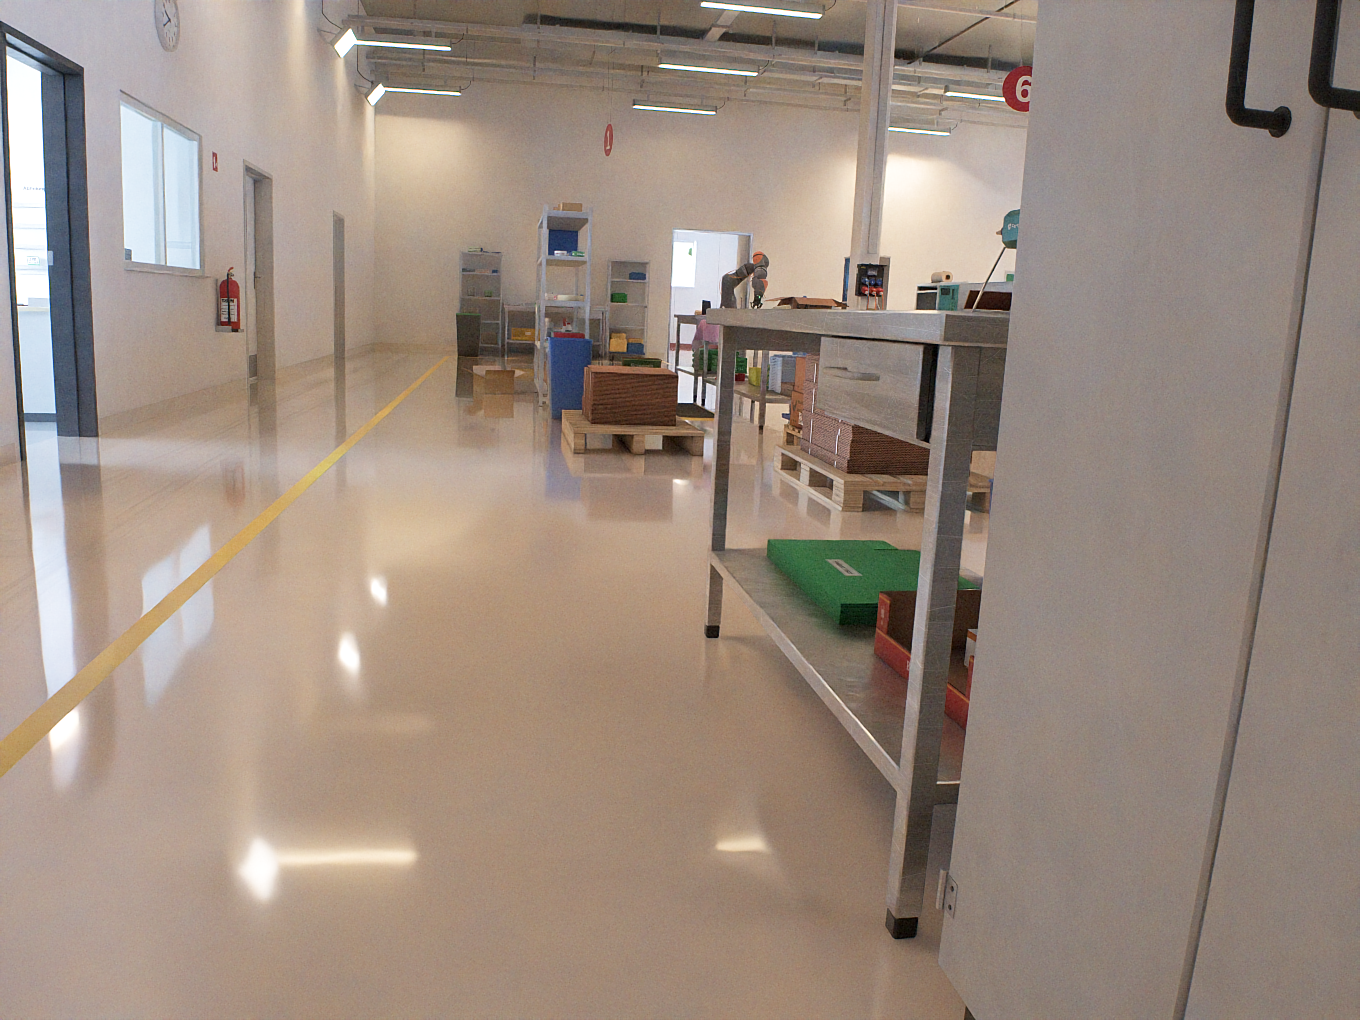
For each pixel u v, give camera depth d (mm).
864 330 1446
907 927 1385
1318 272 626
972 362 1237
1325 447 621
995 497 1055
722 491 2608
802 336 2574
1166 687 774
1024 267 999
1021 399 1003
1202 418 737
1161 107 783
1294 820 639
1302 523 639
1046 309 957
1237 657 697
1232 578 704
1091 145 881
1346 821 597
